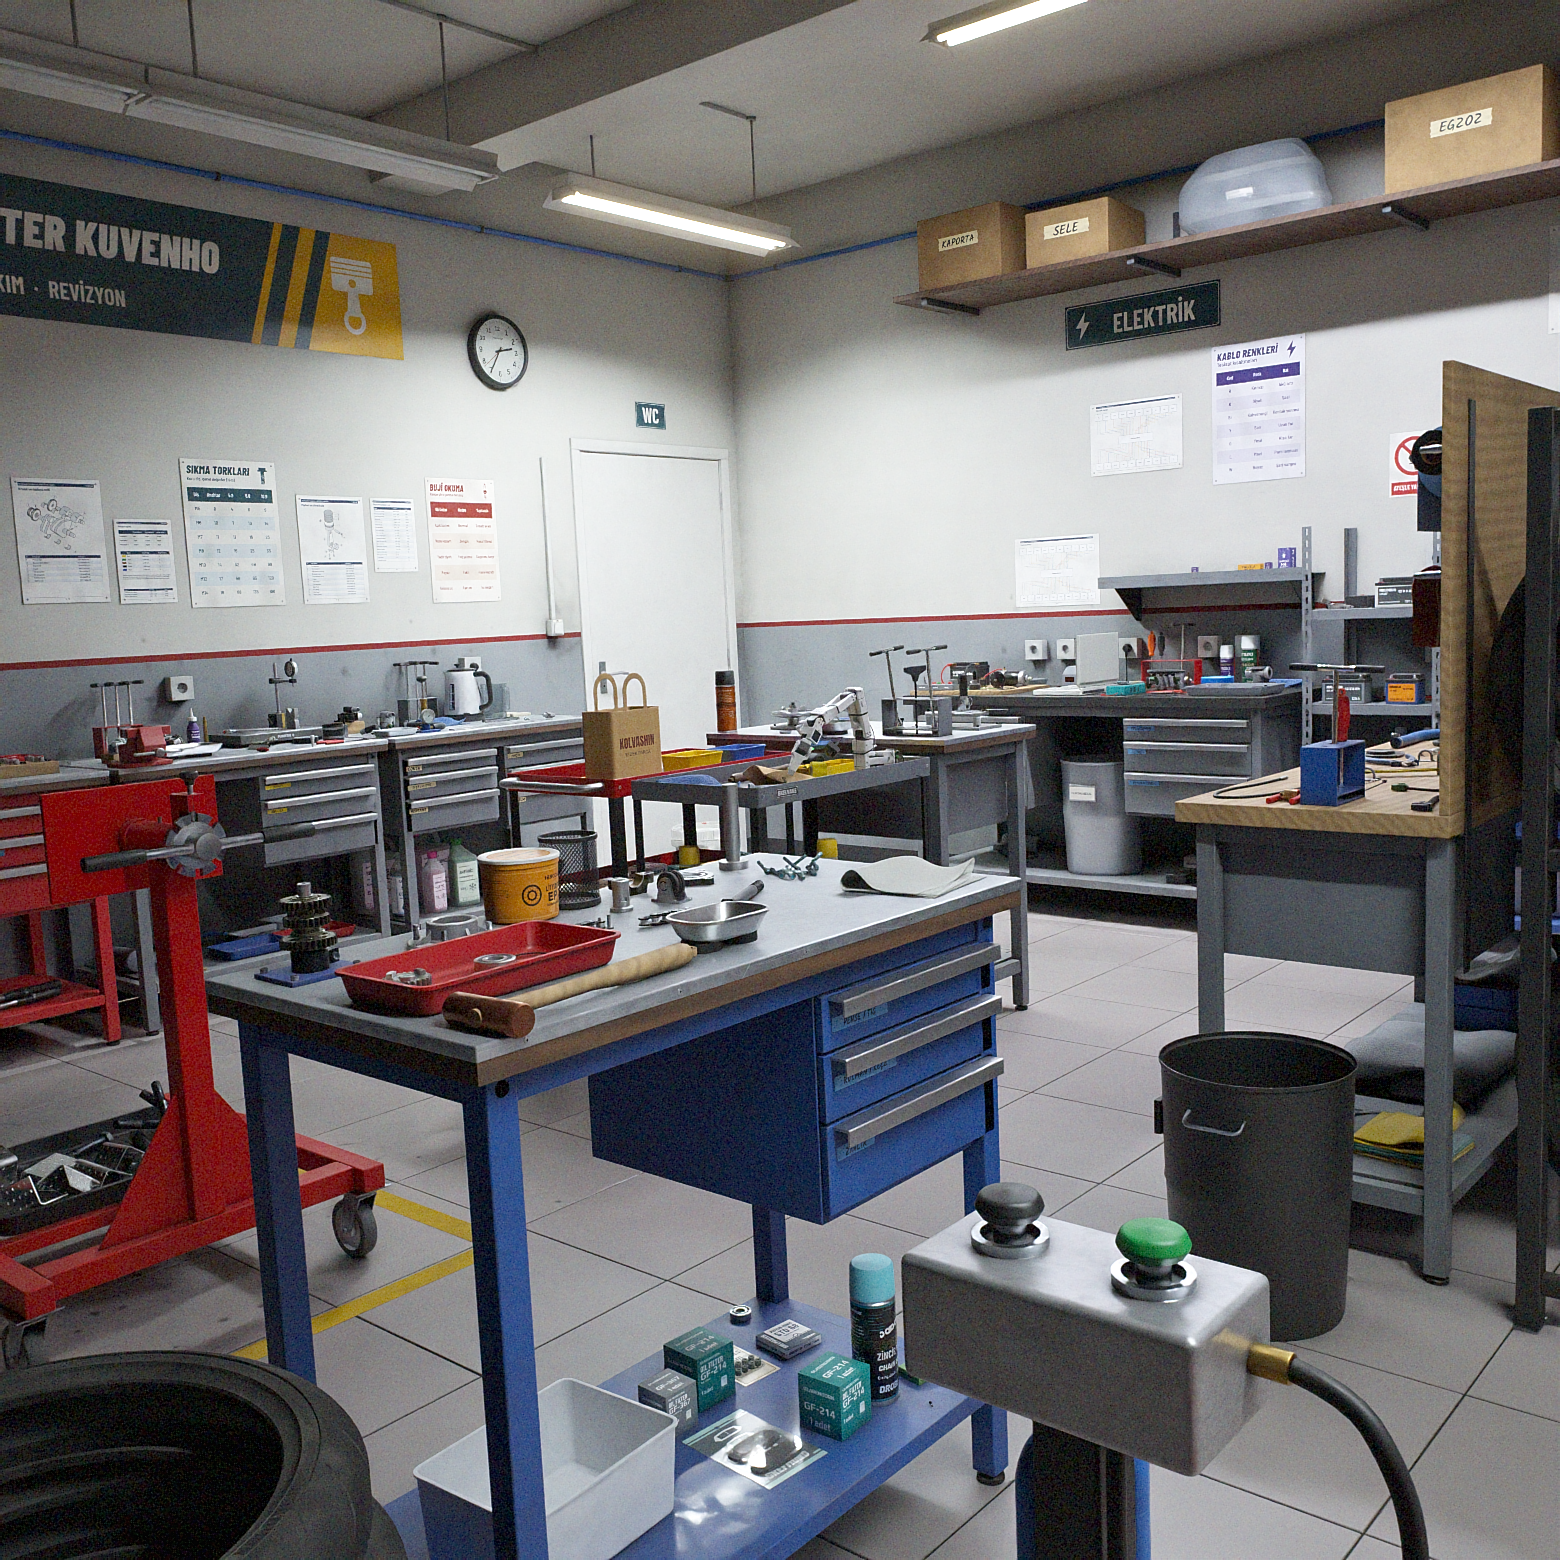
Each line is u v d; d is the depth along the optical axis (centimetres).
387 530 613.0
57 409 511.6
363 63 538.6
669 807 744.6
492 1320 148.5
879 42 540.5
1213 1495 215.6
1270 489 591.1
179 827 265.0
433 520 629.9
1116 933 574.3
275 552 575.4
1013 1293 75.3
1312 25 542.6
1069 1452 77.2
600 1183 344.5
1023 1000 471.9
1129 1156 346.6
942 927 197.8
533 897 194.5
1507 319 528.9
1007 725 465.9
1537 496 242.5
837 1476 194.9
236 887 569.5
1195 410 607.3
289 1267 176.7
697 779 400.9
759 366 752.5
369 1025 151.0
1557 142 493.9
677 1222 320.6
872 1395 211.3
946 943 204.6
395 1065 155.1
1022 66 571.4
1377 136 549.6
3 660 501.8
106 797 277.0
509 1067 143.3
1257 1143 253.1
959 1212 319.2
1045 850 667.6
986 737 443.7
